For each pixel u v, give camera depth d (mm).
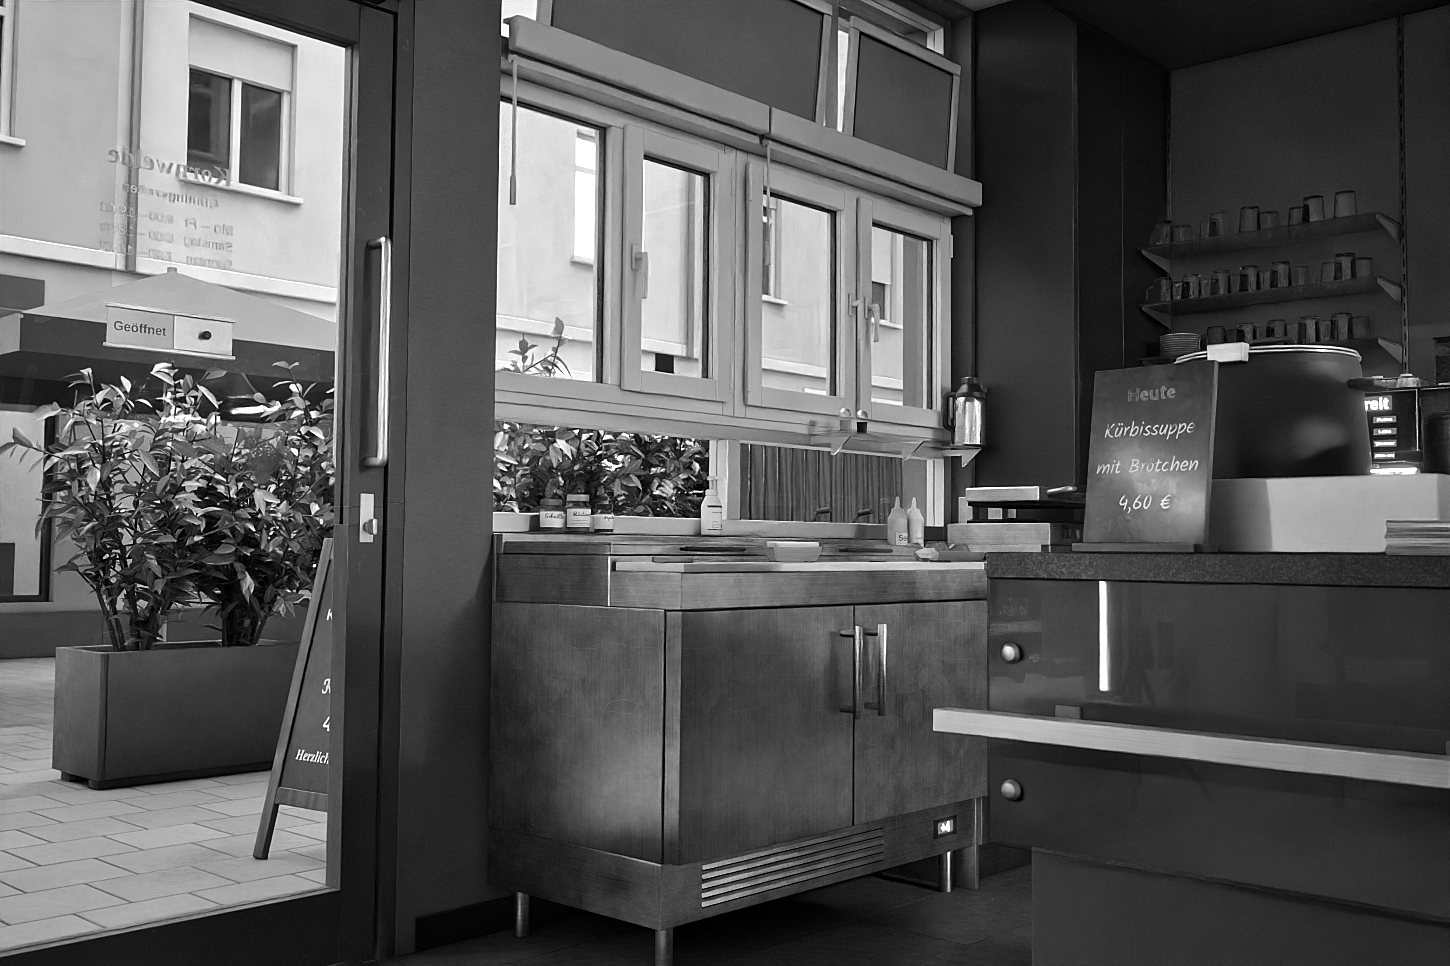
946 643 3676
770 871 3204
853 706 3315
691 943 3282
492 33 3439
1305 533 1971
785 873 3246
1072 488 4343
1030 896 3755
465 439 3343
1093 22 4828
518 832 3279
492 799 3348
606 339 3824
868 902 3677
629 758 3032
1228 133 5141
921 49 4848
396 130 3225
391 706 3170
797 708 3220
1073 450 4722
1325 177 4894
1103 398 2128
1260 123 5061
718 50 4117
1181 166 5260
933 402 4972
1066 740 1833
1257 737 1695
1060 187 4800
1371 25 4811
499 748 3339
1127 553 1938
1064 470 4741
